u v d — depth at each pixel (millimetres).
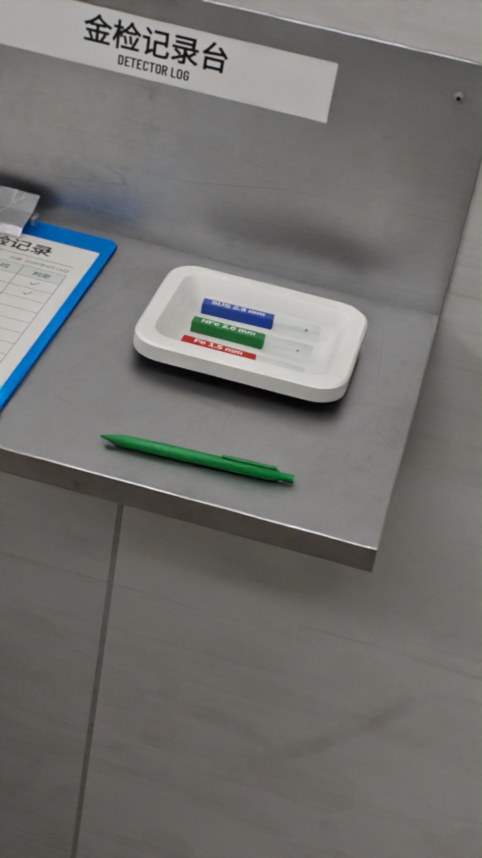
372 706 1546
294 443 1093
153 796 1692
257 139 1245
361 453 1096
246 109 1234
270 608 1510
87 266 1256
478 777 1563
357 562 999
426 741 1554
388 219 1255
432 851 1635
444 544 1419
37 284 1218
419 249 1263
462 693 1509
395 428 1131
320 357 1189
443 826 1612
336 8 1177
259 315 1211
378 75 1193
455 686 1507
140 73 1238
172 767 1661
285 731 1593
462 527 1405
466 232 1249
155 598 1538
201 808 1684
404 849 1643
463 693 1509
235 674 1567
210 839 1707
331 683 1543
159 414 1097
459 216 1239
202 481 1036
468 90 1183
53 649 1609
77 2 1219
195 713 1610
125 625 1567
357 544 992
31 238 1281
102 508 1493
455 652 1484
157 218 1305
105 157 1286
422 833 1624
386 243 1267
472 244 1254
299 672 1545
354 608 1485
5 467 1026
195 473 1043
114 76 1246
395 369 1203
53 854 1784
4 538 1543
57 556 1539
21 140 1296
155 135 1265
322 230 1274
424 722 1541
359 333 1191
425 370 1212
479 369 1313
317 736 1586
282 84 1215
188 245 1312
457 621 1463
